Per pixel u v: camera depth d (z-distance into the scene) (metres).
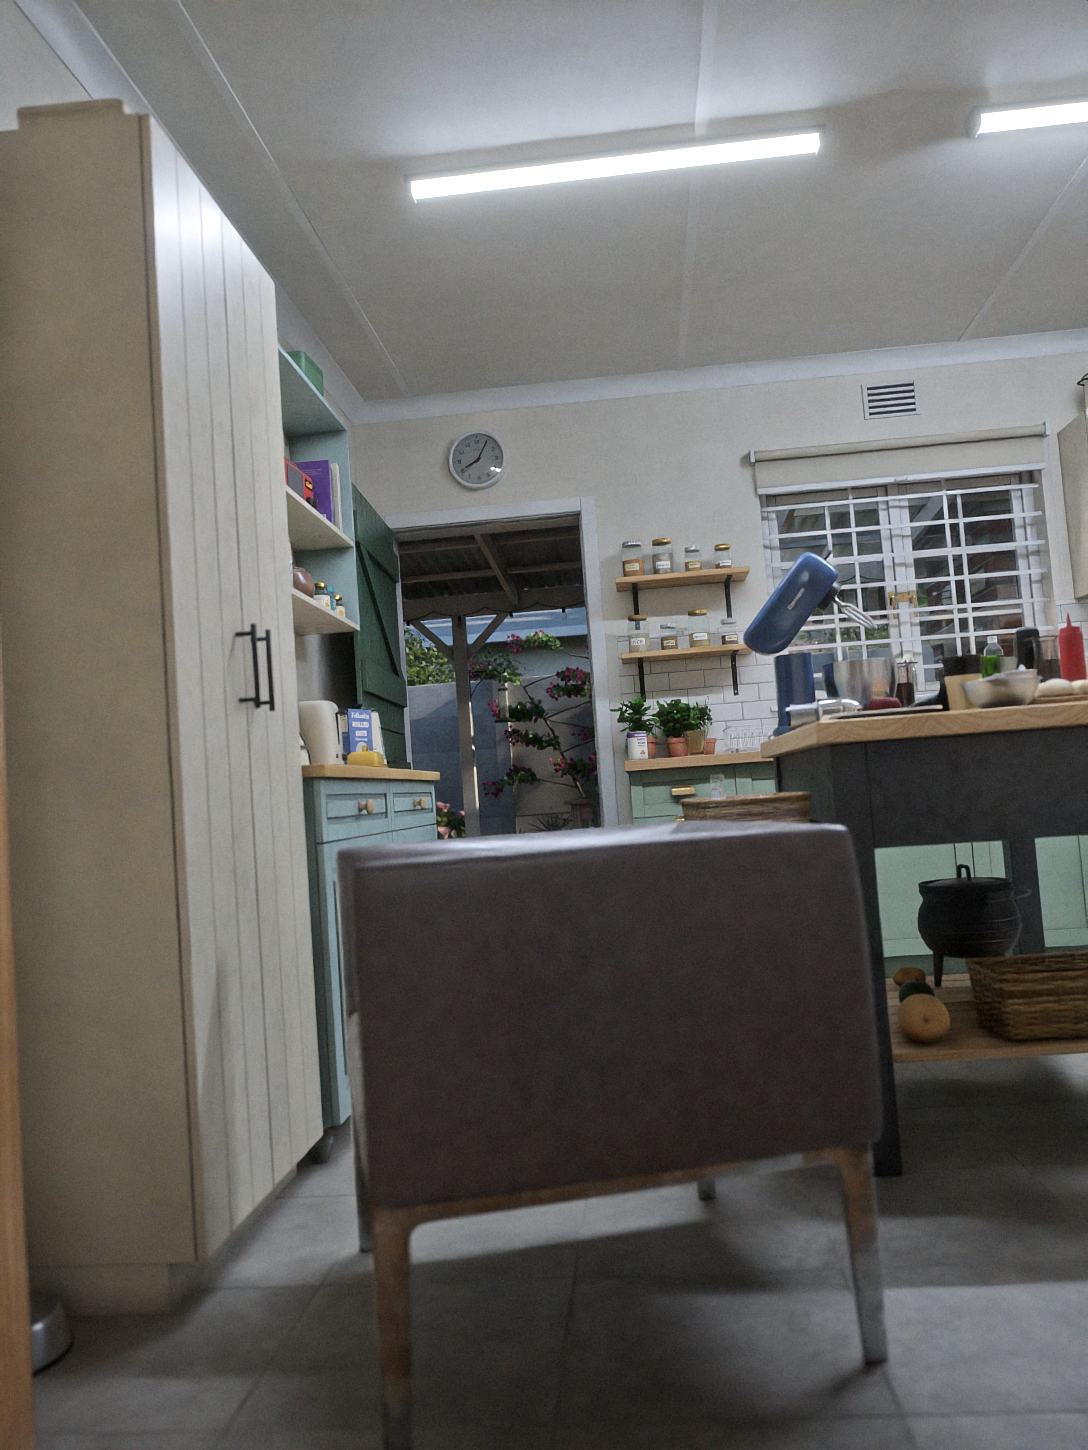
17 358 1.933
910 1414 1.381
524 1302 1.768
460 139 3.080
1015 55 2.875
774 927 1.505
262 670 2.311
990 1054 2.265
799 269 4.020
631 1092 1.451
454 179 3.222
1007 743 2.225
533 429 5.028
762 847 1.516
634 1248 1.946
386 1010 1.402
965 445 4.821
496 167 3.209
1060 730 2.217
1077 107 3.067
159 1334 1.743
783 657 3.036
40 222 1.943
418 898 1.419
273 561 2.438
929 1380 1.455
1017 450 4.799
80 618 1.895
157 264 1.924
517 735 9.801
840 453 4.869
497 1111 1.415
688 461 4.955
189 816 1.884
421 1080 1.401
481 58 2.746
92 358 1.920
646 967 1.466
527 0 2.555
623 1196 2.200
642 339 4.554
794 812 2.359
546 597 8.177
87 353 1.921
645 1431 1.387
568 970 1.446
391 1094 1.395
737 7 2.626
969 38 2.795
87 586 1.897
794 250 3.872
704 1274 1.825
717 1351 1.571
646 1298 1.752
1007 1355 1.502
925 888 2.938
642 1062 1.457
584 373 4.881
